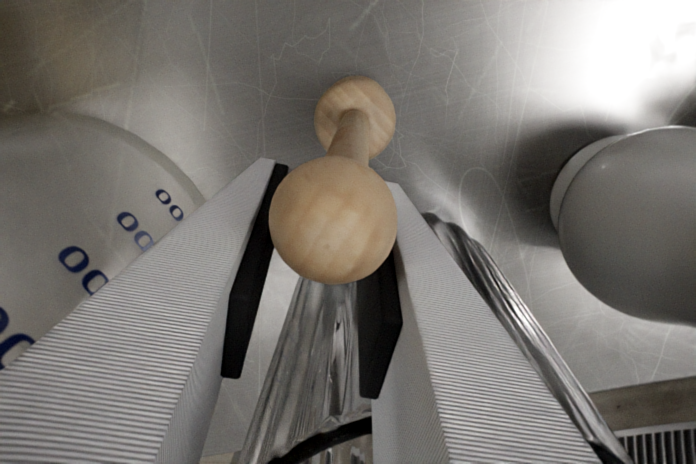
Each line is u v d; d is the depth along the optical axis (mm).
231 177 153
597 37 136
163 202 124
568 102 143
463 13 135
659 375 173
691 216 98
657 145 112
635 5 133
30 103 147
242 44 140
